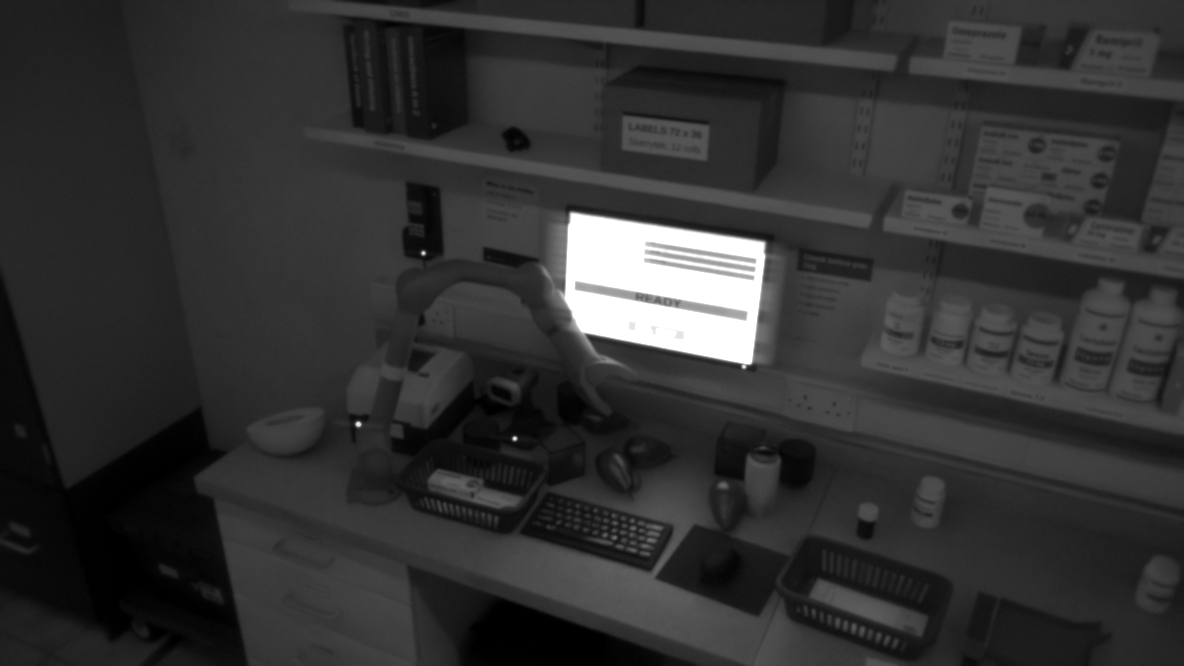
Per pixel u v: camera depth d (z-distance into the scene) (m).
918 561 1.807
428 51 1.893
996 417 1.868
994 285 1.797
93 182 2.447
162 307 2.734
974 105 1.681
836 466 2.079
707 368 2.083
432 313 2.335
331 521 1.882
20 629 2.866
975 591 1.737
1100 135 1.571
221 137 2.456
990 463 1.901
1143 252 1.482
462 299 2.304
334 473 2.024
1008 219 1.539
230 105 2.398
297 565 2.046
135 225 2.592
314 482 1.995
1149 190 1.550
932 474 1.990
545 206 2.136
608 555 1.796
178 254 2.711
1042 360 1.610
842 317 1.949
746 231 1.835
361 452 1.872
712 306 1.901
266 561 2.084
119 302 2.597
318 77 2.249
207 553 2.489
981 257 1.785
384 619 1.994
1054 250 1.513
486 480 1.993
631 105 1.715
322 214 2.422
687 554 1.809
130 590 2.847
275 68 2.291
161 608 2.744
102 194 2.479
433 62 1.916
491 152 1.896
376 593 1.974
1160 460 1.759
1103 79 1.387
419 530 1.863
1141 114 1.581
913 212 1.599
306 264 2.518
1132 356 1.552
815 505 1.955
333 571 1.998
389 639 2.016
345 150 2.306
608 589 1.724
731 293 1.878
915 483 2.016
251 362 2.773
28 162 2.277
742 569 1.774
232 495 1.974
